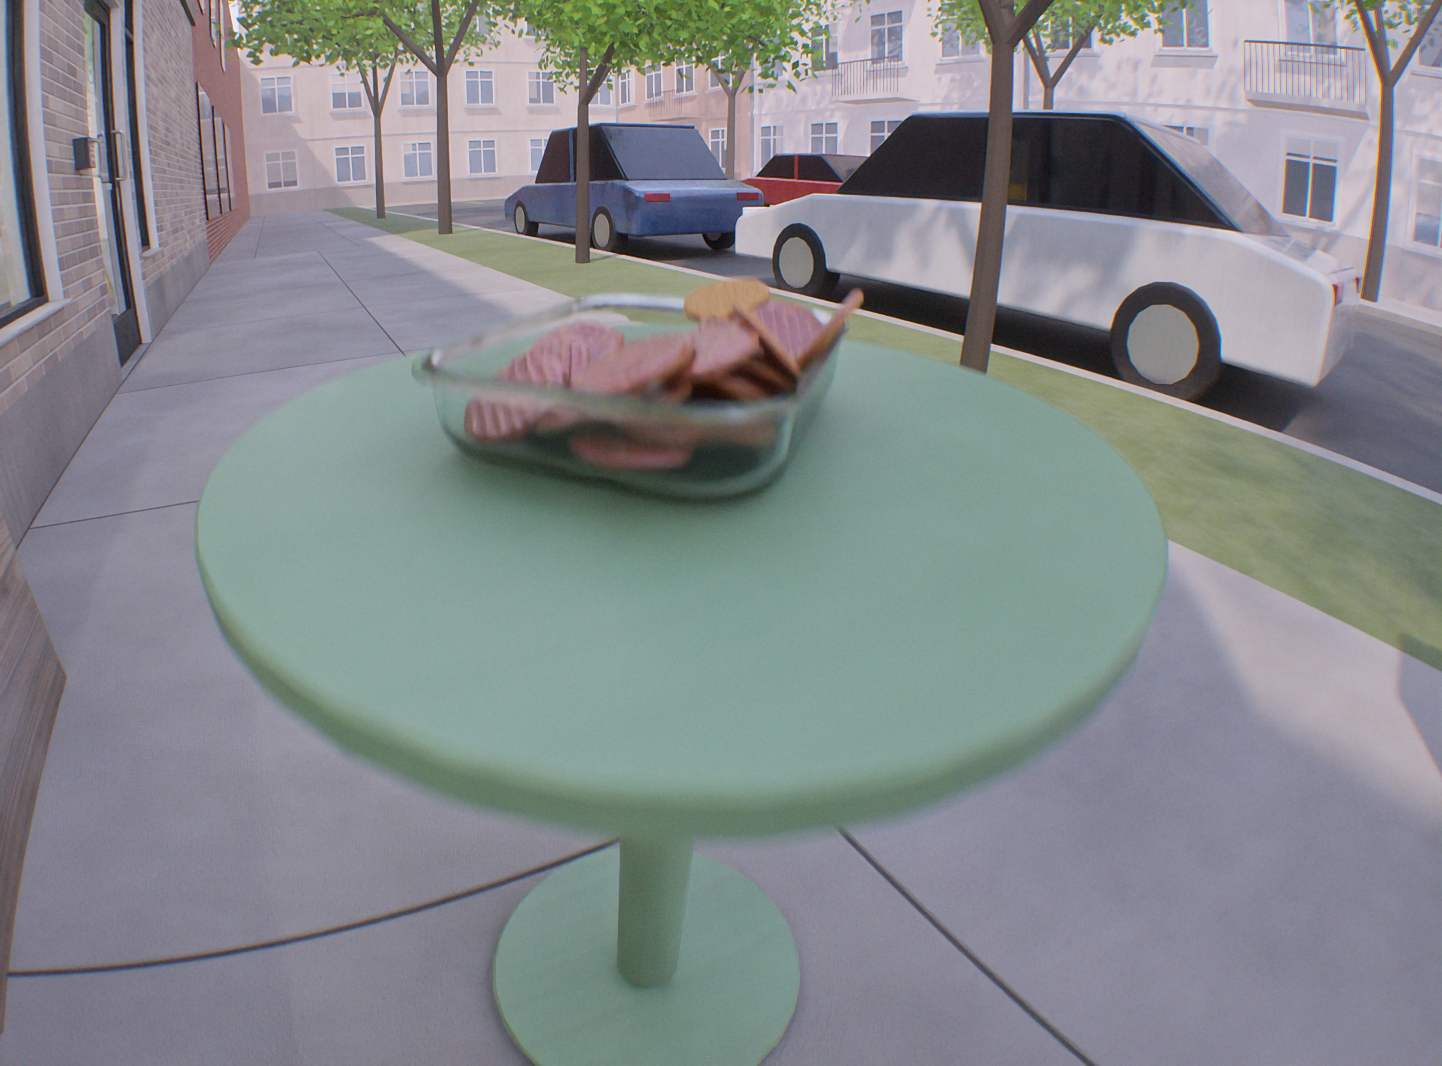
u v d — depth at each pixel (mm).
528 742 195
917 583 263
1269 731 808
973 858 767
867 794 173
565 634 246
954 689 202
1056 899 666
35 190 2208
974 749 177
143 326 4075
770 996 611
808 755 183
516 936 711
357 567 291
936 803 181
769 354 391
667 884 566
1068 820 786
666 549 302
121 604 1398
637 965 623
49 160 2238
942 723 188
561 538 314
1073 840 750
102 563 1563
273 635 242
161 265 4766
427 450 418
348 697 212
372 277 6387
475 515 337
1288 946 436
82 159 2609
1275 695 881
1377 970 320
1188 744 852
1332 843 541
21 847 725
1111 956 554
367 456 410
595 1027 590
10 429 1705
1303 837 581
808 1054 543
